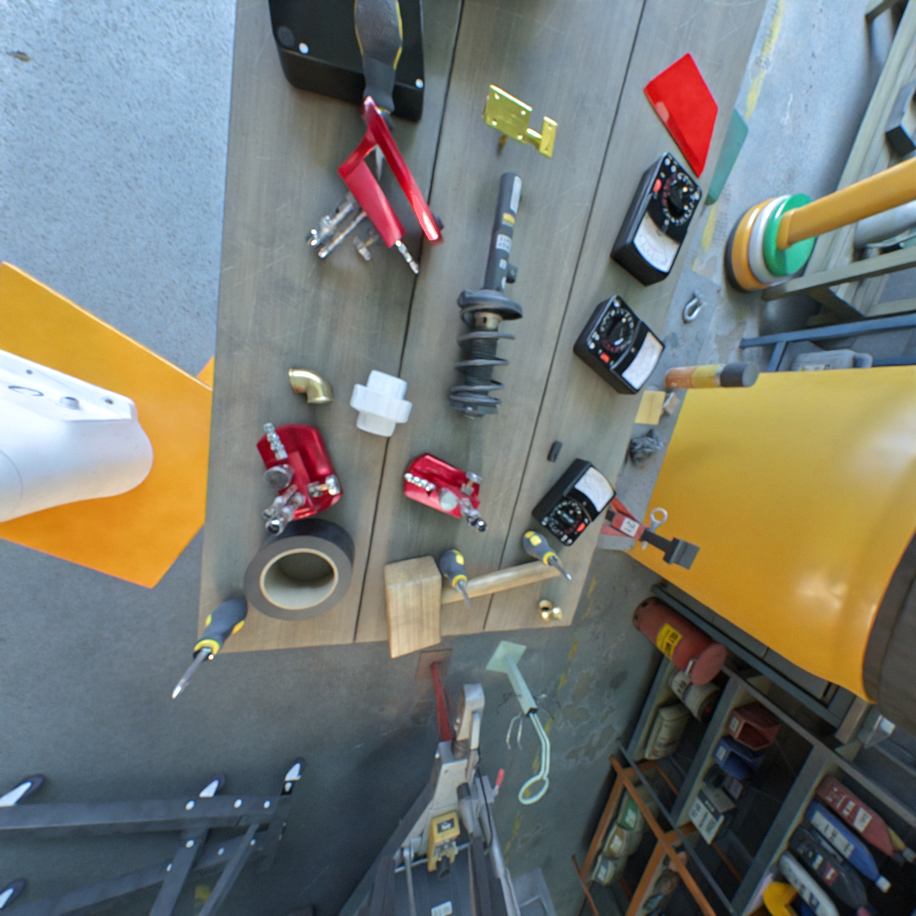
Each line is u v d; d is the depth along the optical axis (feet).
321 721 4.409
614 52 1.123
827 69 4.573
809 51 4.392
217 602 1.130
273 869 4.778
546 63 1.058
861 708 3.511
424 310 1.122
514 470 1.422
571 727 6.532
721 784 6.064
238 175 0.869
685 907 6.467
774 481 2.312
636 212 1.221
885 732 3.766
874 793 3.778
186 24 2.415
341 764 4.719
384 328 1.092
